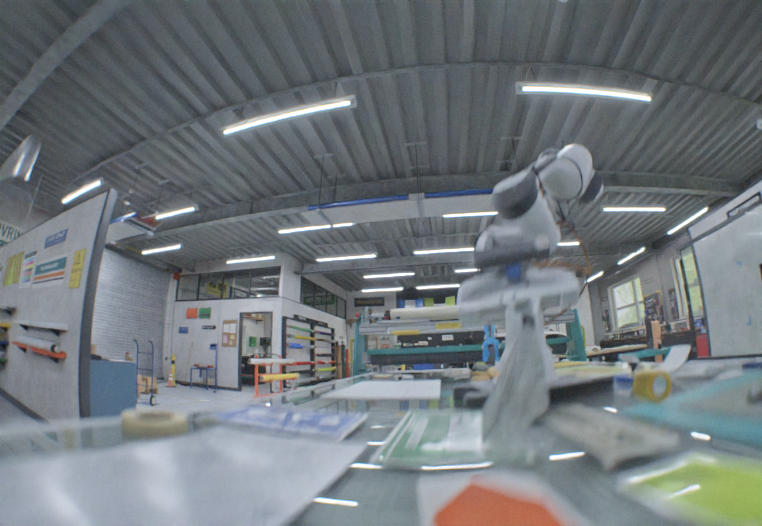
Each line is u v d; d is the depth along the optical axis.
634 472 0.248
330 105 2.677
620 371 1.044
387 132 3.788
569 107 3.167
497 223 6.791
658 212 5.817
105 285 5.543
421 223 6.544
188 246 7.100
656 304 7.757
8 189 1.527
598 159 4.127
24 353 1.930
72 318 1.867
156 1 1.478
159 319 7.369
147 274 7.012
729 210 1.957
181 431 0.402
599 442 0.322
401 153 4.179
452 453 0.385
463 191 3.734
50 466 0.149
